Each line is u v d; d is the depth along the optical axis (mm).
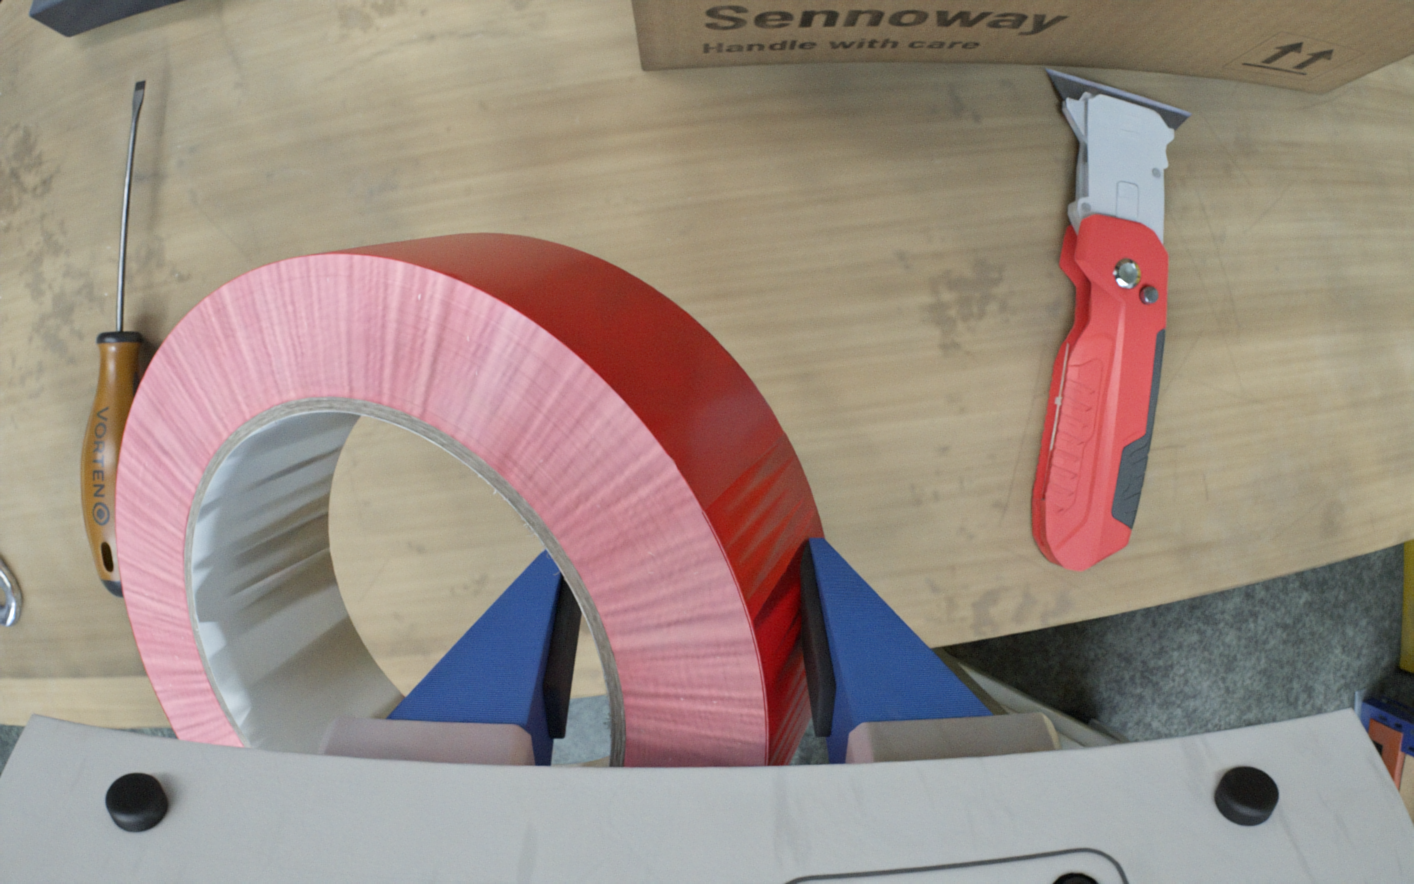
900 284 331
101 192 322
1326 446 338
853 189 329
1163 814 71
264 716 159
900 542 335
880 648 116
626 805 74
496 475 122
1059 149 330
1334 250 334
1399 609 1272
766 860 69
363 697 180
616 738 127
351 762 76
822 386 332
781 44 303
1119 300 314
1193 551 338
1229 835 68
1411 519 341
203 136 322
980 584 337
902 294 331
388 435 329
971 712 104
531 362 116
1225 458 337
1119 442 315
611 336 124
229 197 324
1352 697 1276
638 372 122
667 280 329
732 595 116
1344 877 61
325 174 324
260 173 324
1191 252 333
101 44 318
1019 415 334
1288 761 74
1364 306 336
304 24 321
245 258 325
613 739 127
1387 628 1272
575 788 75
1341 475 339
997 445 335
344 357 125
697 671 120
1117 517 316
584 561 121
